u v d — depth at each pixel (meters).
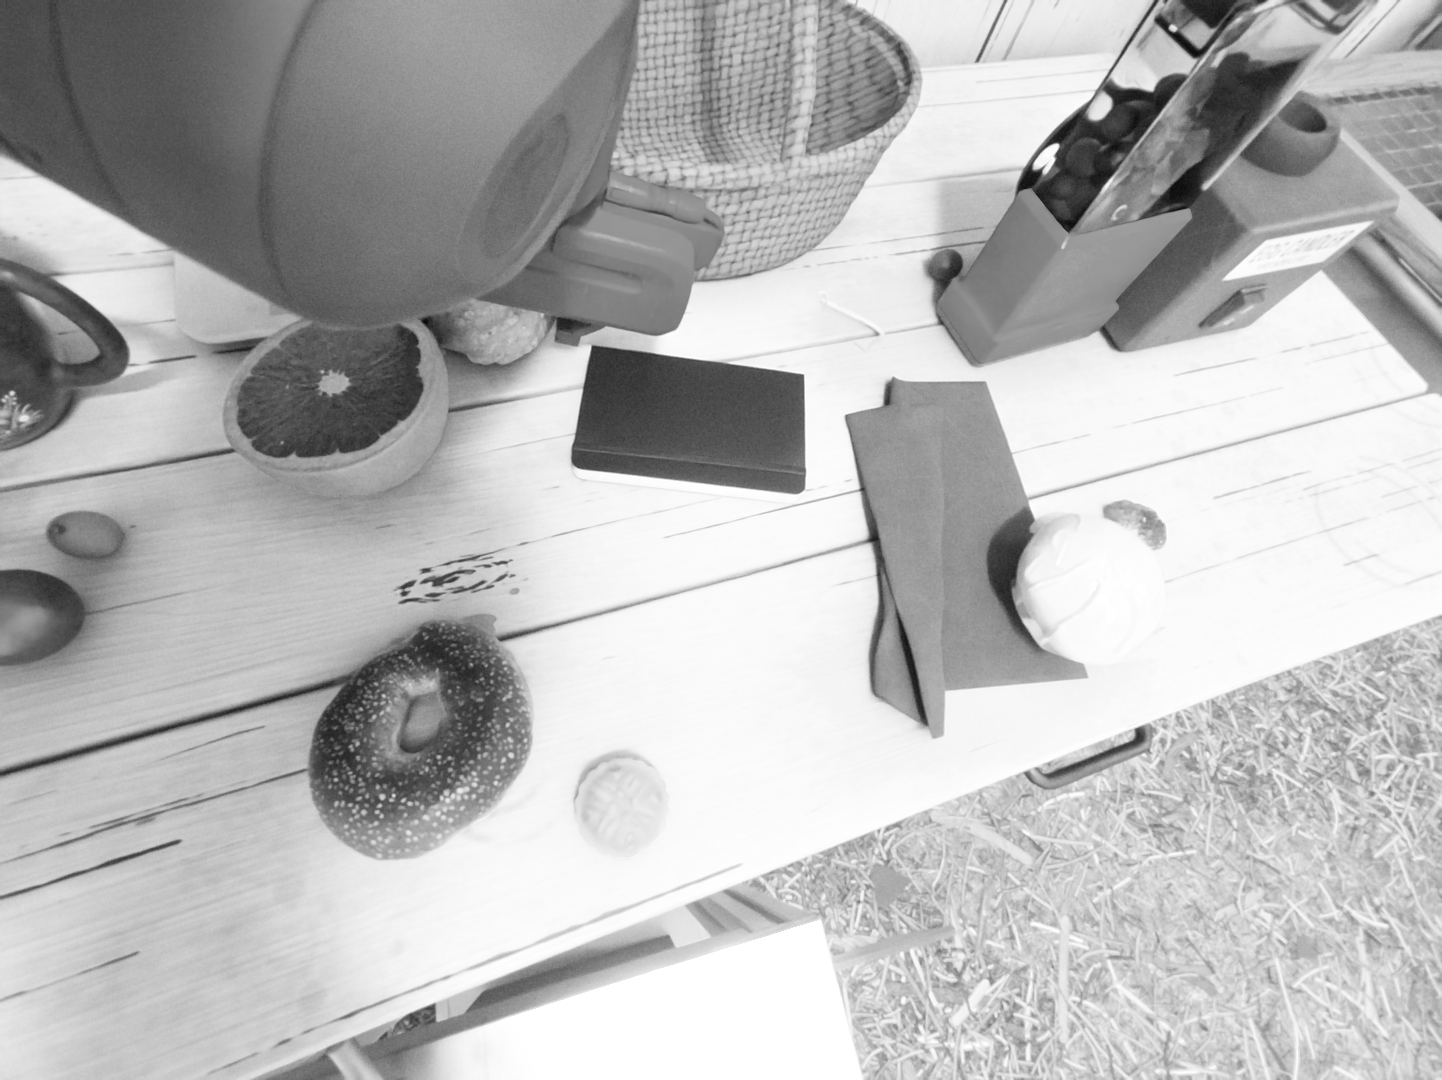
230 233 0.102
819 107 0.482
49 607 0.279
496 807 0.283
